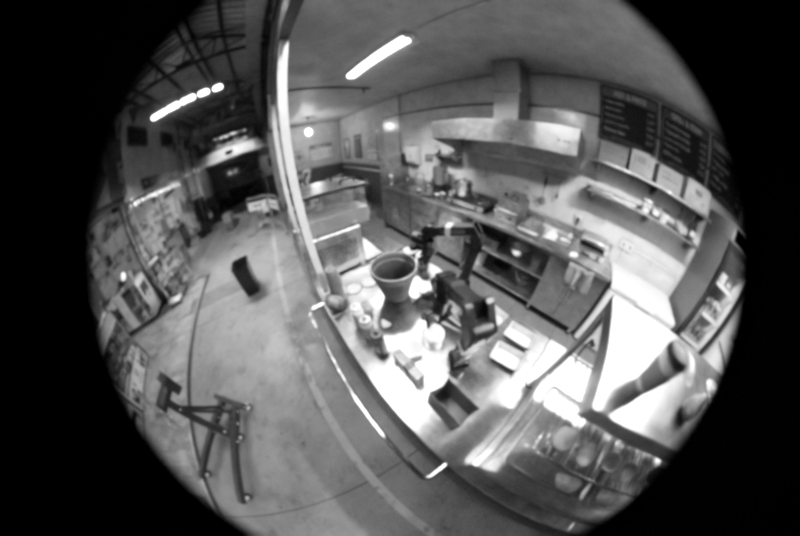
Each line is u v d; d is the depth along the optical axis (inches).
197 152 136.79
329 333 70.73
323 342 32.79
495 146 82.52
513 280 89.29
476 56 47.66
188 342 47.00
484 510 15.61
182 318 57.36
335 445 34.27
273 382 48.02
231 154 184.34
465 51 44.79
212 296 79.02
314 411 42.73
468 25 27.43
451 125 69.87
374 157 173.52
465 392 23.58
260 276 100.01
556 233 69.96
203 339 52.65
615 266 51.53
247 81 53.78
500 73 50.53
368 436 38.42
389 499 21.04
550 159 64.55
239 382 43.13
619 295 41.71
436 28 30.94
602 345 9.47
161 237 96.18
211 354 48.06
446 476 27.58
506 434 14.64
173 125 62.76
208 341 52.97
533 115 61.69
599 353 9.20
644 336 7.58
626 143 35.03
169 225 111.27
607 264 49.97
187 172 118.65
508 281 88.85
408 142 130.72
